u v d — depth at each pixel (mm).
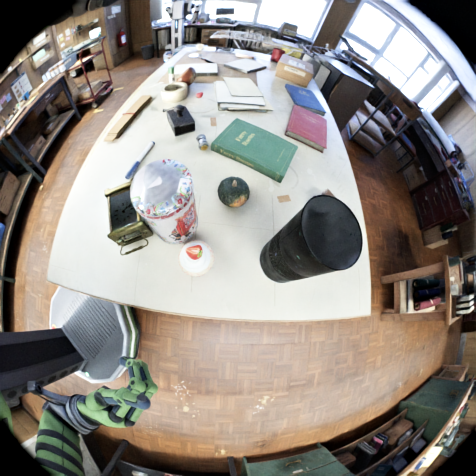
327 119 604
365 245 455
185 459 679
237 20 1511
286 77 652
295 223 221
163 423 774
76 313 667
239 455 759
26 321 689
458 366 845
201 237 384
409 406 845
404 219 1619
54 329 540
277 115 544
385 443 618
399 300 1060
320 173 493
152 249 360
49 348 415
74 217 340
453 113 1353
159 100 489
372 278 1309
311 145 516
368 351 1133
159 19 1204
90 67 1764
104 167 389
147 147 407
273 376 997
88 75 1641
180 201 237
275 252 291
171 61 611
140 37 1558
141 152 417
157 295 338
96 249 335
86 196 360
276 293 379
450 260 619
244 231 403
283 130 522
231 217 407
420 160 1698
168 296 342
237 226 404
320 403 969
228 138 434
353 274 423
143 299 330
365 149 1816
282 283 387
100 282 319
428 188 1448
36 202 964
